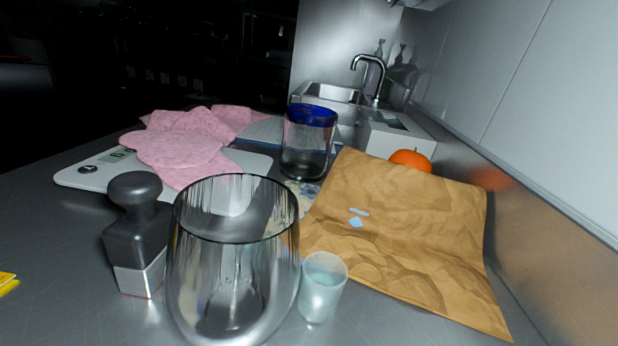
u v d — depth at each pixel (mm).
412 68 780
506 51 363
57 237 226
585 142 232
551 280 221
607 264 183
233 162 360
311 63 1204
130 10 5145
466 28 492
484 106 390
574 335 196
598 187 214
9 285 181
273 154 469
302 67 1215
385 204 301
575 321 197
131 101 3111
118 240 162
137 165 321
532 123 294
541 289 228
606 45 230
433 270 259
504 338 212
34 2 3921
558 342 206
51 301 177
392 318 212
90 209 263
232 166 349
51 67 3114
